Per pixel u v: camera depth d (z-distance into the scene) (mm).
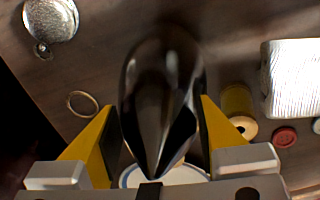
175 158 129
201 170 269
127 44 220
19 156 292
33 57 240
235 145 95
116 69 235
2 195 255
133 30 212
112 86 246
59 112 275
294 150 261
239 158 82
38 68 246
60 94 261
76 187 85
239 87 223
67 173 86
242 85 222
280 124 244
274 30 195
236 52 210
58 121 283
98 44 223
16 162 286
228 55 213
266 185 67
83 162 92
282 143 254
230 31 201
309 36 192
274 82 161
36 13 201
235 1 187
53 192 75
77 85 251
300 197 334
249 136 202
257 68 215
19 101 314
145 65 149
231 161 81
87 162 98
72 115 274
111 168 120
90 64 236
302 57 157
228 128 105
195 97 146
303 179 285
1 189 256
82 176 89
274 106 168
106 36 218
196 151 279
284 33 195
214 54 214
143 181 313
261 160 79
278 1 182
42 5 197
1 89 293
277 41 175
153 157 122
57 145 354
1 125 281
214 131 105
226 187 69
